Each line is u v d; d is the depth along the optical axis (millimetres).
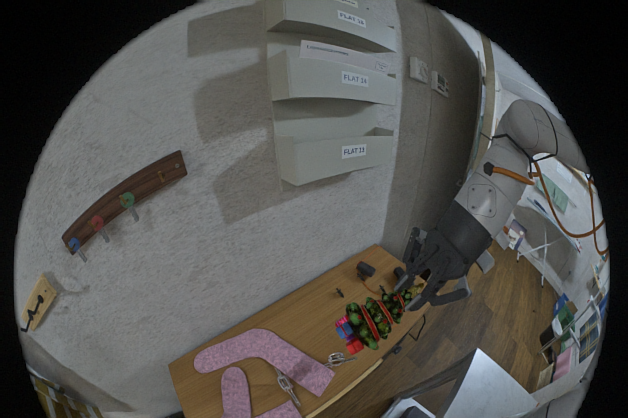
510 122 82
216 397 379
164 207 250
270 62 170
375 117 361
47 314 110
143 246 259
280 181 355
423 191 757
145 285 298
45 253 88
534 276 1503
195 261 351
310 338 483
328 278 608
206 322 466
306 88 201
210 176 272
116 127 110
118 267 238
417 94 365
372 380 1098
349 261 652
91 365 246
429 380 651
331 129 332
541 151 64
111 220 184
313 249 555
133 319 310
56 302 133
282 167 323
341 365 433
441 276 227
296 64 162
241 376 411
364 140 329
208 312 451
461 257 200
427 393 984
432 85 347
